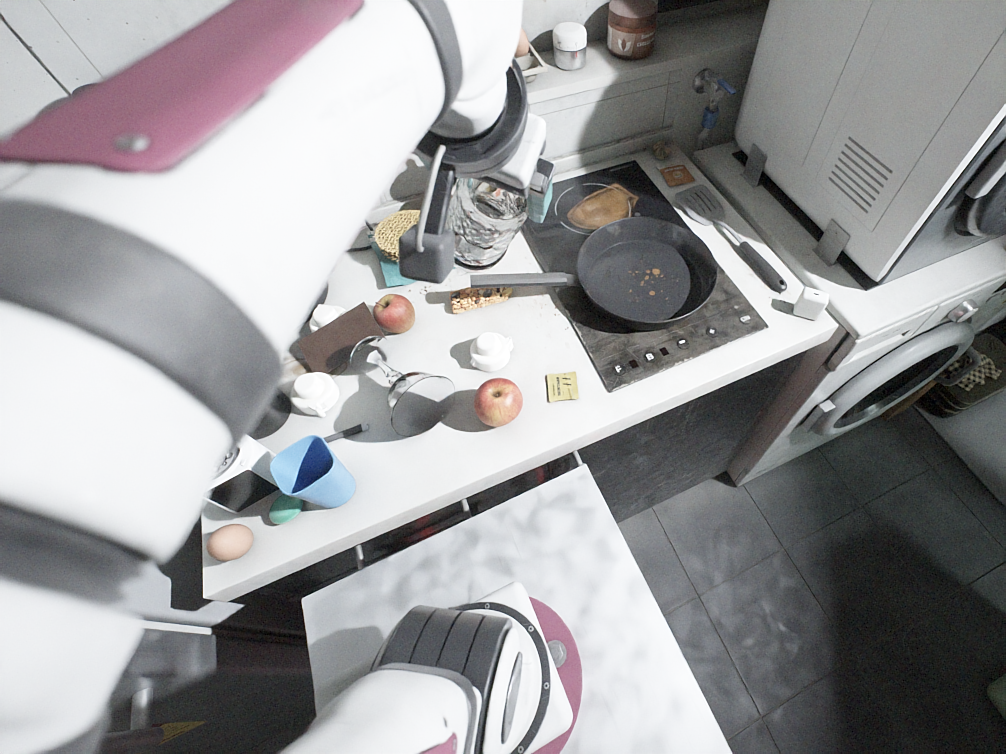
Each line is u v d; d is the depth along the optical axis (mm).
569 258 906
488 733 276
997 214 777
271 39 101
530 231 942
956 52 634
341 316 777
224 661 689
